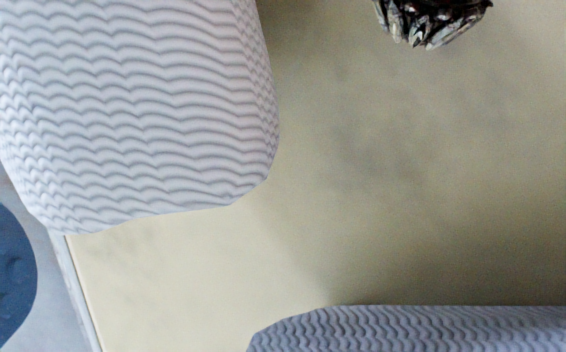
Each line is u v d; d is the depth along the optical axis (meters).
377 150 0.171
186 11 0.121
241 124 0.132
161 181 0.131
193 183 0.132
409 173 0.171
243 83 0.131
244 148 0.134
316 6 0.161
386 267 0.185
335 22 0.161
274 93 0.146
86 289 0.233
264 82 0.138
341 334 0.160
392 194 0.175
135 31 0.120
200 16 0.123
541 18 0.144
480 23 0.149
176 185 0.131
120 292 0.227
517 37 0.148
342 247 0.188
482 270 0.175
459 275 0.178
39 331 1.870
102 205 0.133
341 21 0.160
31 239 1.718
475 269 0.176
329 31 0.163
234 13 0.128
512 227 0.167
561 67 0.147
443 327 0.154
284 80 0.172
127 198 0.132
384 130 0.168
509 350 0.143
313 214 0.186
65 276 1.728
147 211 0.134
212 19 0.125
